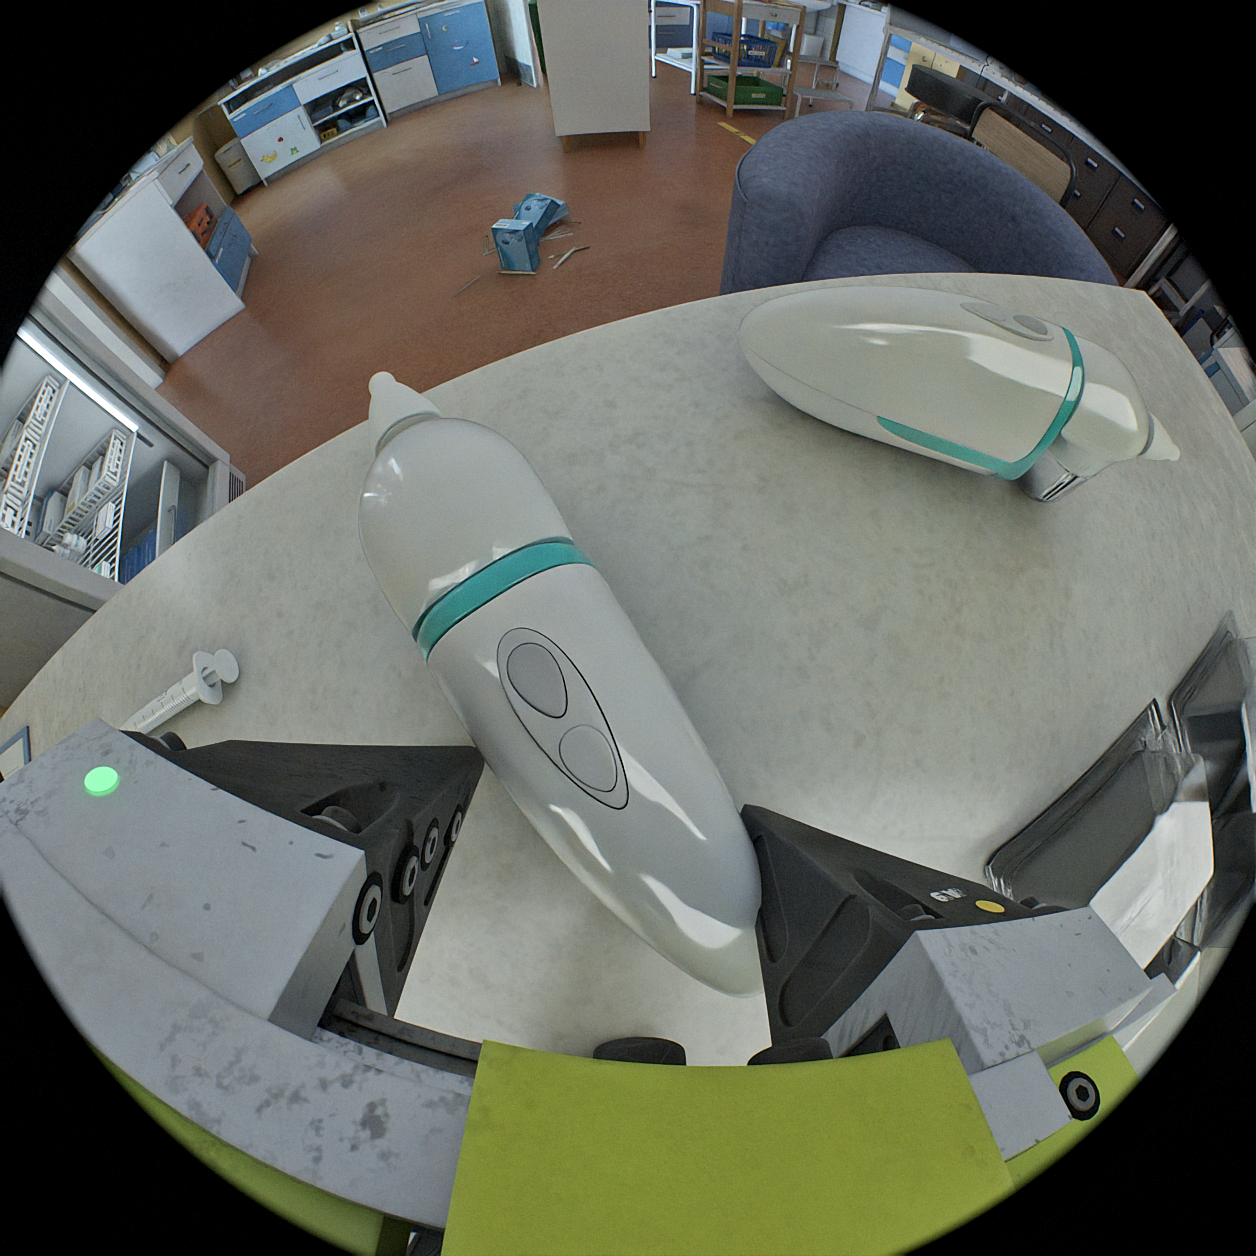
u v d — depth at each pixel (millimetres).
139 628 157
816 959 61
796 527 156
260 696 148
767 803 137
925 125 560
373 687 148
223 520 166
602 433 166
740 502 158
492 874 134
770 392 169
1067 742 135
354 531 161
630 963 127
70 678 153
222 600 157
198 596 158
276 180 1874
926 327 106
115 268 802
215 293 1260
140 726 137
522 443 166
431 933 129
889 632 147
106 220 596
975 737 138
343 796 56
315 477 168
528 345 1231
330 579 157
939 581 150
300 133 1609
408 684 148
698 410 167
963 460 140
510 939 129
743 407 167
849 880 64
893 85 1941
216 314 1353
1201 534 153
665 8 1644
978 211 656
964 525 155
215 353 1361
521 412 169
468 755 95
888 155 620
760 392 169
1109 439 97
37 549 371
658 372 172
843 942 57
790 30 1990
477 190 1499
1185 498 158
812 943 63
